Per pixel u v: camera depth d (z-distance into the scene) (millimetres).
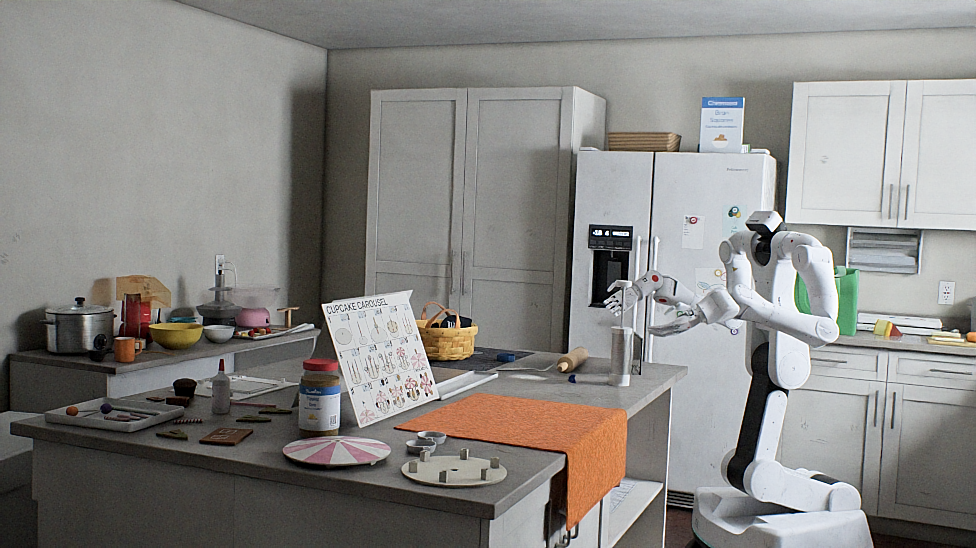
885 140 4504
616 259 4737
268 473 1862
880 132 4511
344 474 1826
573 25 4970
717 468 4491
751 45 5032
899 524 4372
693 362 4510
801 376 3416
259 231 5523
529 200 4939
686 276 4502
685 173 4479
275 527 1911
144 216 4657
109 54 4383
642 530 3364
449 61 5727
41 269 4106
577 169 4687
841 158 4585
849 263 4823
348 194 6052
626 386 2885
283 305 5794
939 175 4421
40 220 4085
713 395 4480
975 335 4220
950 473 4222
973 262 4670
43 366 3894
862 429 4357
